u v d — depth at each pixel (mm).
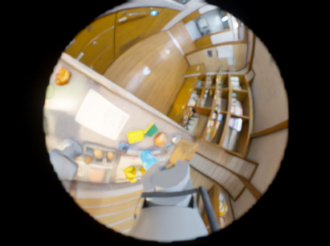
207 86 1145
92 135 146
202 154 1001
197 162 987
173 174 63
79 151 90
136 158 330
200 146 1099
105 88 153
